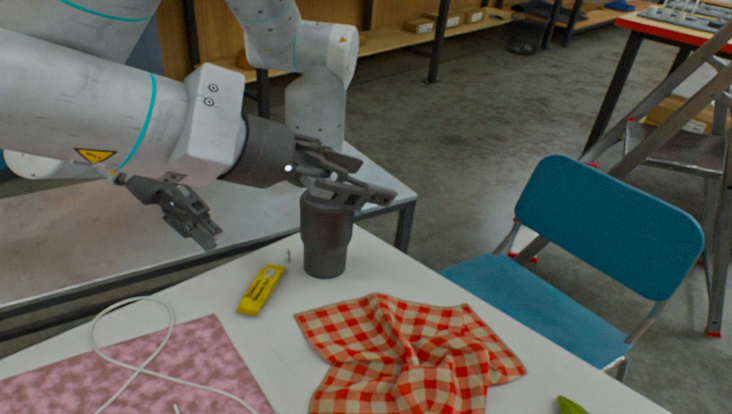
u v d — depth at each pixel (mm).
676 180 2683
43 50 408
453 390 738
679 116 1488
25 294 998
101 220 1192
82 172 985
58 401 721
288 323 859
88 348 797
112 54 481
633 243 1177
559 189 1285
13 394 726
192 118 442
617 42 4534
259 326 850
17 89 389
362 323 866
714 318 1792
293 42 1127
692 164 1617
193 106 448
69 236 1141
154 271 1093
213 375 768
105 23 450
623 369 1255
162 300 880
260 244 1191
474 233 2231
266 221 1222
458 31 3855
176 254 1112
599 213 1222
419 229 2233
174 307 874
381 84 3496
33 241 1121
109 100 422
